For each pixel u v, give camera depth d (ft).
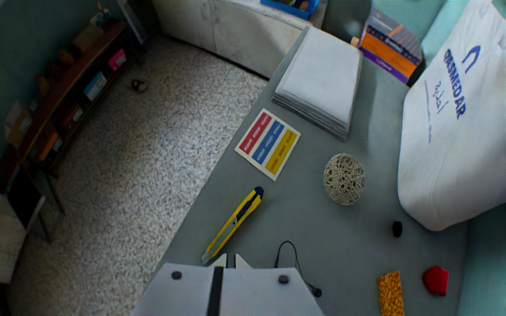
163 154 3.972
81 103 4.197
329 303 0.789
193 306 0.223
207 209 0.973
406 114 1.124
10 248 2.420
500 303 0.332
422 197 0.768
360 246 0.884
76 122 3.932
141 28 5.087
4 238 2.225
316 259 0.872
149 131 4.204
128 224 3.397
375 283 0.805
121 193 3.637
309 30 1.444
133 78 4.933
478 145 0.421
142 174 3.801
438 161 0.662
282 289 0.277
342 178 0.838
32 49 2.606
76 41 3.463
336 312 0.769
